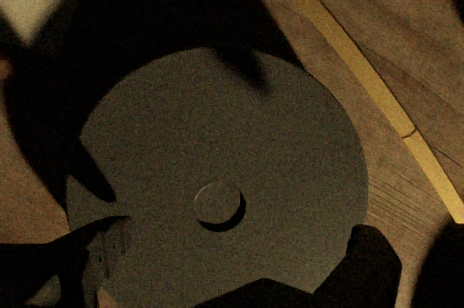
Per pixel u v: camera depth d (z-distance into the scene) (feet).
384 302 0.171
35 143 0.402
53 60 0.379
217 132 0.349
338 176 0.358
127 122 0.345
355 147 0.354
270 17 0.388
